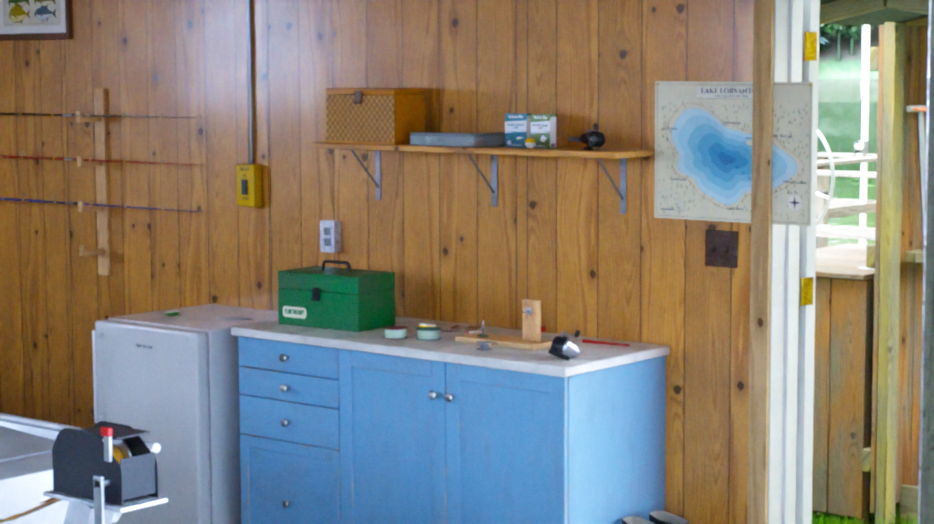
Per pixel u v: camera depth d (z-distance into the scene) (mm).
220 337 6653
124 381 6829
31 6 7891
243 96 7146
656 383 5980
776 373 5802
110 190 7686
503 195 6384
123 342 6814
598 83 6096
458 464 5896
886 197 7050
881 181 7062
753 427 5815
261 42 7060
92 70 7694
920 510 3866
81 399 7918
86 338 7863
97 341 6907
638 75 5994
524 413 5719
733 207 5810
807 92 5614
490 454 5818
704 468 5960
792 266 5813
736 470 5885
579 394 5662
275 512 6451
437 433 5941
